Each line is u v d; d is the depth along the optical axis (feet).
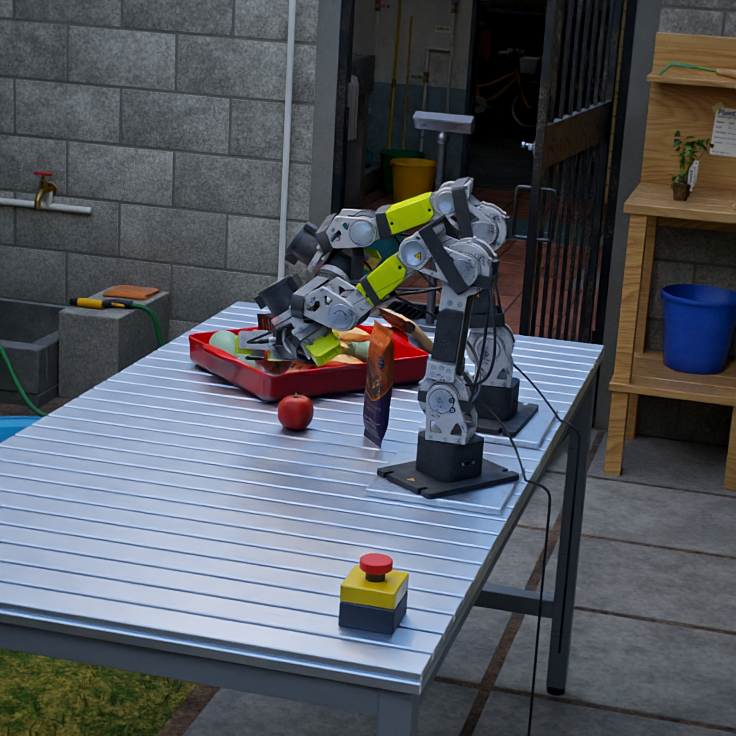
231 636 6.132
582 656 12.052
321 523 7.349
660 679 11.761
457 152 33.526
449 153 33.574
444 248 7.515
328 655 6.023
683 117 16.531
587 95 15.673
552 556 13.942
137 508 7.378
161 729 10.623
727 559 14.127
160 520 7.250
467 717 11.023
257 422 8.763
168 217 18.326
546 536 7.888
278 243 18.066
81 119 18.297
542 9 44.794
